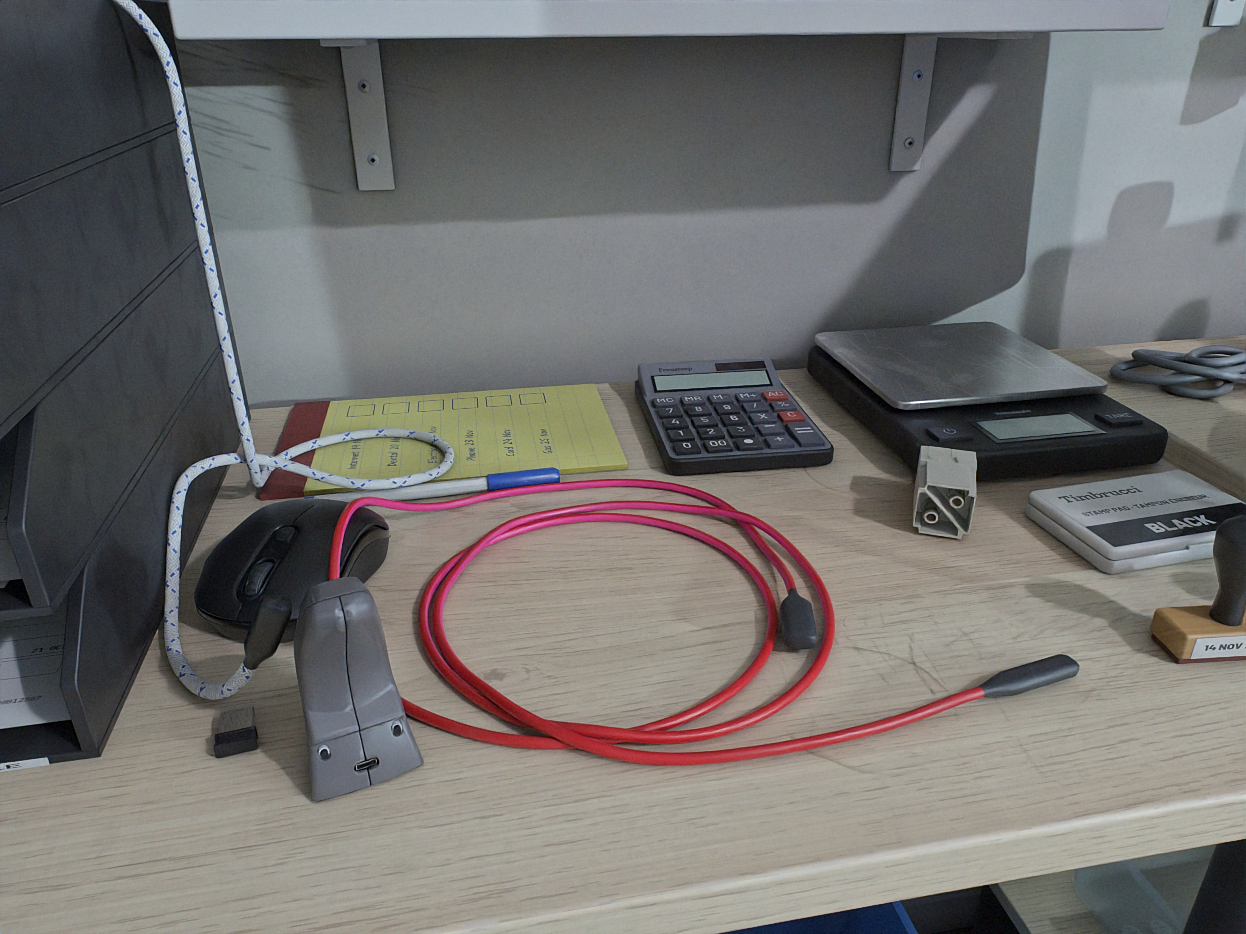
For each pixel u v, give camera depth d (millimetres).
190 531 476
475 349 686
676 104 638
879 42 647
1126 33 679
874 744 347
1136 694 372
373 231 636
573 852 303
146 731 356
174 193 502
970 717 360
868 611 425
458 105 612
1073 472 554
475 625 416
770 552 461
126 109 437
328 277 643
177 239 499
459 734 350
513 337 688
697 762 335
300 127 599
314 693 319
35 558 306
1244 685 377
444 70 601
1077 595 436
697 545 479
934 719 359
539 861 300
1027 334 774
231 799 325
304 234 628
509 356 694
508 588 443
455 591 441
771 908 301
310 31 446
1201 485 504
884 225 707
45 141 343
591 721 359
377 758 333
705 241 685
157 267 461
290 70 584
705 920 297
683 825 313
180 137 444
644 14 472
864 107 665
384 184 619
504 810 319
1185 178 739
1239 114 724
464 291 666
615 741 346
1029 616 421
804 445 560
